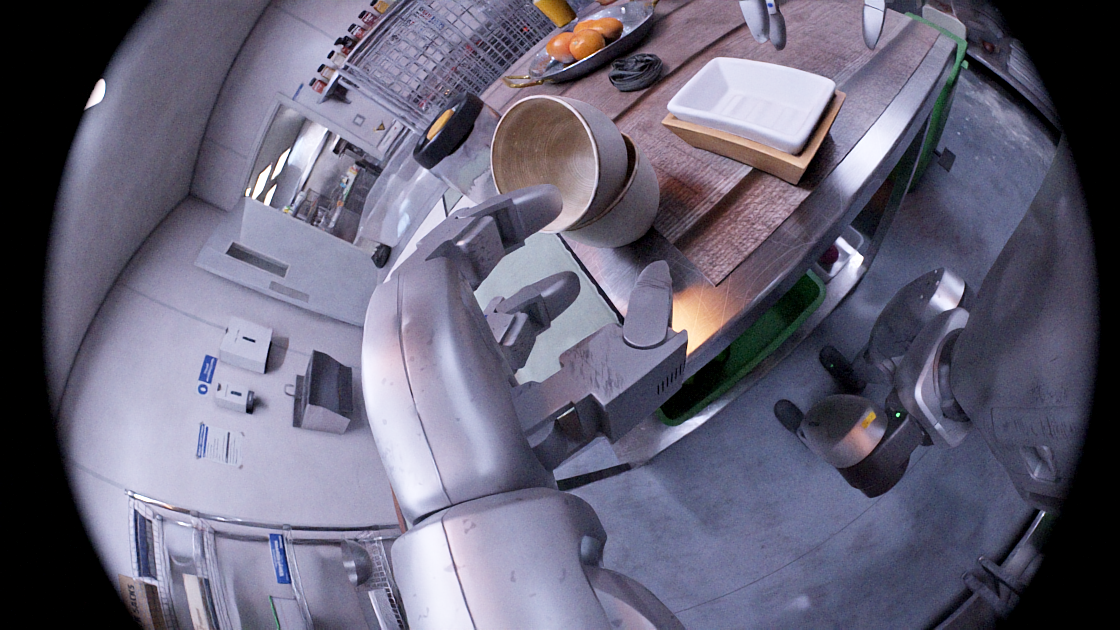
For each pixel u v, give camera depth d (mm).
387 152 1600
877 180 135
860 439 212
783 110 154
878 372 412
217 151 1000
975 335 71
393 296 79
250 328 1211
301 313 1772
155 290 602
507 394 72
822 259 658
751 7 97
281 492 936
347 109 1558
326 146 5087
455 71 1336
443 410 59
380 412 58
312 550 860
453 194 487
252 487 799
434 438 56
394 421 58
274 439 1089
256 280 1347
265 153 2590
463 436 57
